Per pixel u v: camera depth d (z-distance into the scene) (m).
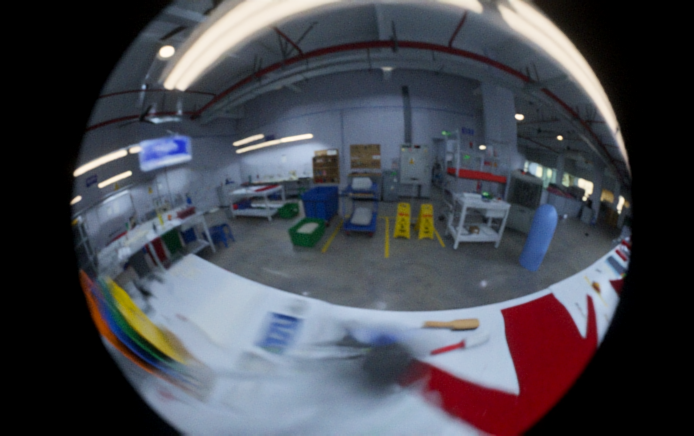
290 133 5.219
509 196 2.462
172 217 1.788
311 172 5.623
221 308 0.467
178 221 1.647
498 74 1.732
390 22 1.325
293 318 0.493
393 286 1.751
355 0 0.157
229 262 2.123
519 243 2.097
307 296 1.639
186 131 3.108
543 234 1.187
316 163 5.451
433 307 1.374
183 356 0.153
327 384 0.058
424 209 2.672
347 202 5.047
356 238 2.899
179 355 0.148
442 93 3.711
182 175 3.379
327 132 4.990
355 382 0.056
